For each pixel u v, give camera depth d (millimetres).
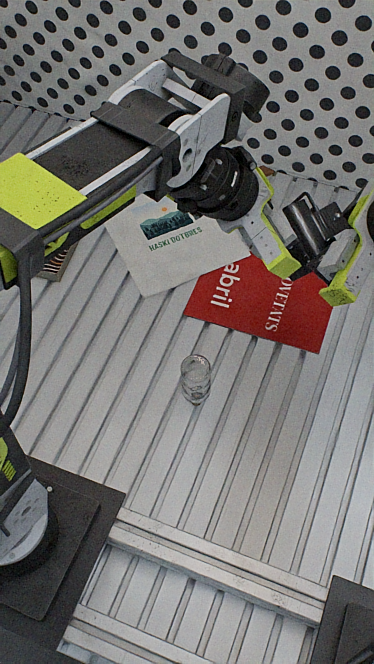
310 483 831
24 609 704
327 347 936
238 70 530
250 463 847
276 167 1116
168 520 811
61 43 1071
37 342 959
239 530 814
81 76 1114
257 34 922
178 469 846
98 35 1029
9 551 670
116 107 488
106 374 923
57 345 951
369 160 1029
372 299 991
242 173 590
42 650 1473
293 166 1099
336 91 949
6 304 992
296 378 924
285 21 890
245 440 877
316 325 953
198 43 971
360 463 843
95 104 1156
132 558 794
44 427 889
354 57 895
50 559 731
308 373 914
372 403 900
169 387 909
